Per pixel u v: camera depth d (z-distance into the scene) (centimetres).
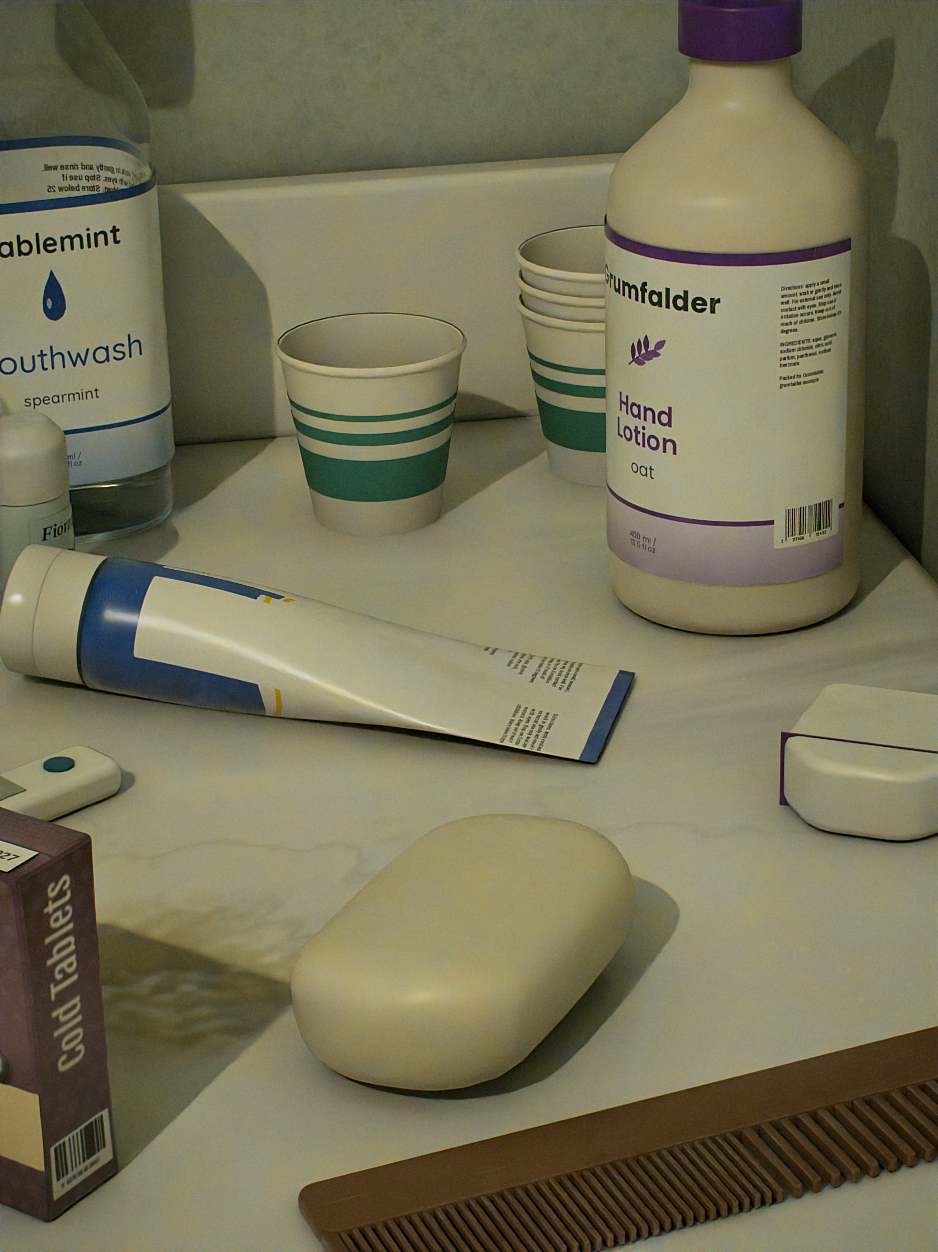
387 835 71.4
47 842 54.9
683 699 78.2
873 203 90.0
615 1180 57.0
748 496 79.8
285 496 93.3
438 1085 59.4
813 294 78.1
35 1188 56.4
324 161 97.4
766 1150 57.7
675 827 71.4
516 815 65.6
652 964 65.3
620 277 79.6
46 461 81.1
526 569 87.0
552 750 74.9
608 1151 57.7
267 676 76.6
